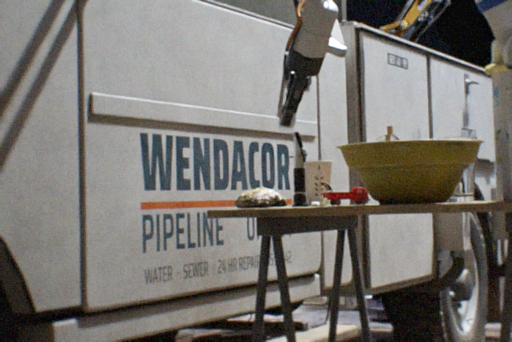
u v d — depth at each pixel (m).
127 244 2.561
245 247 3.097
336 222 2.629
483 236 5.639
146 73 2.677
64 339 2.341
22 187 2.236
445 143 2.242
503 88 2.424
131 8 2.633
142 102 2.643
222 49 3.039
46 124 2.319
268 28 3.313
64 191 2.362
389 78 4.175
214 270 2.928
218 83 3.007
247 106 3.157
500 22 2.256
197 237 2.856
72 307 2.416
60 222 2.343
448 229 4.582
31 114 2.276
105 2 2.535
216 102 2.991
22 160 2.241
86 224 2.420
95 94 2.468
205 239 2.892
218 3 3.064
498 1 2.228
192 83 2.878
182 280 2.776
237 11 3.163
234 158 3.066
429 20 11.650
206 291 2.893
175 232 2.758
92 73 2.472
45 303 2.282
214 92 2.984
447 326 4.786
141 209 2.622
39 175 2.288
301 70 2.239
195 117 2.870
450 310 4.826
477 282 5.299
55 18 2.368
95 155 2.465
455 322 4.945
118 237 2.529
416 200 2.297
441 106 4.761
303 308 8.307
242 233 3.085
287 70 3.403
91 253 2.430
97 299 2.441
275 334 6.767
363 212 2.219
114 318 2.513
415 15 11.607
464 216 4.585
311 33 2.207
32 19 2.296
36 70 2.299
